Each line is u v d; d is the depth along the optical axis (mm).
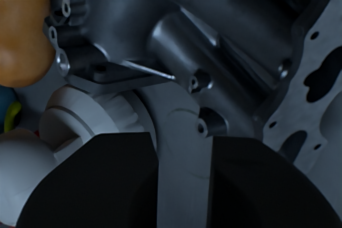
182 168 534
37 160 484
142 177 181
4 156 485
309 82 374
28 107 659
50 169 486
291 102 359
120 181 179
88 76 416
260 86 394
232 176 182
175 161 537
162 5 397
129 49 412
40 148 490
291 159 401
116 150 199
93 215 165
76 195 173
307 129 383
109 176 182
